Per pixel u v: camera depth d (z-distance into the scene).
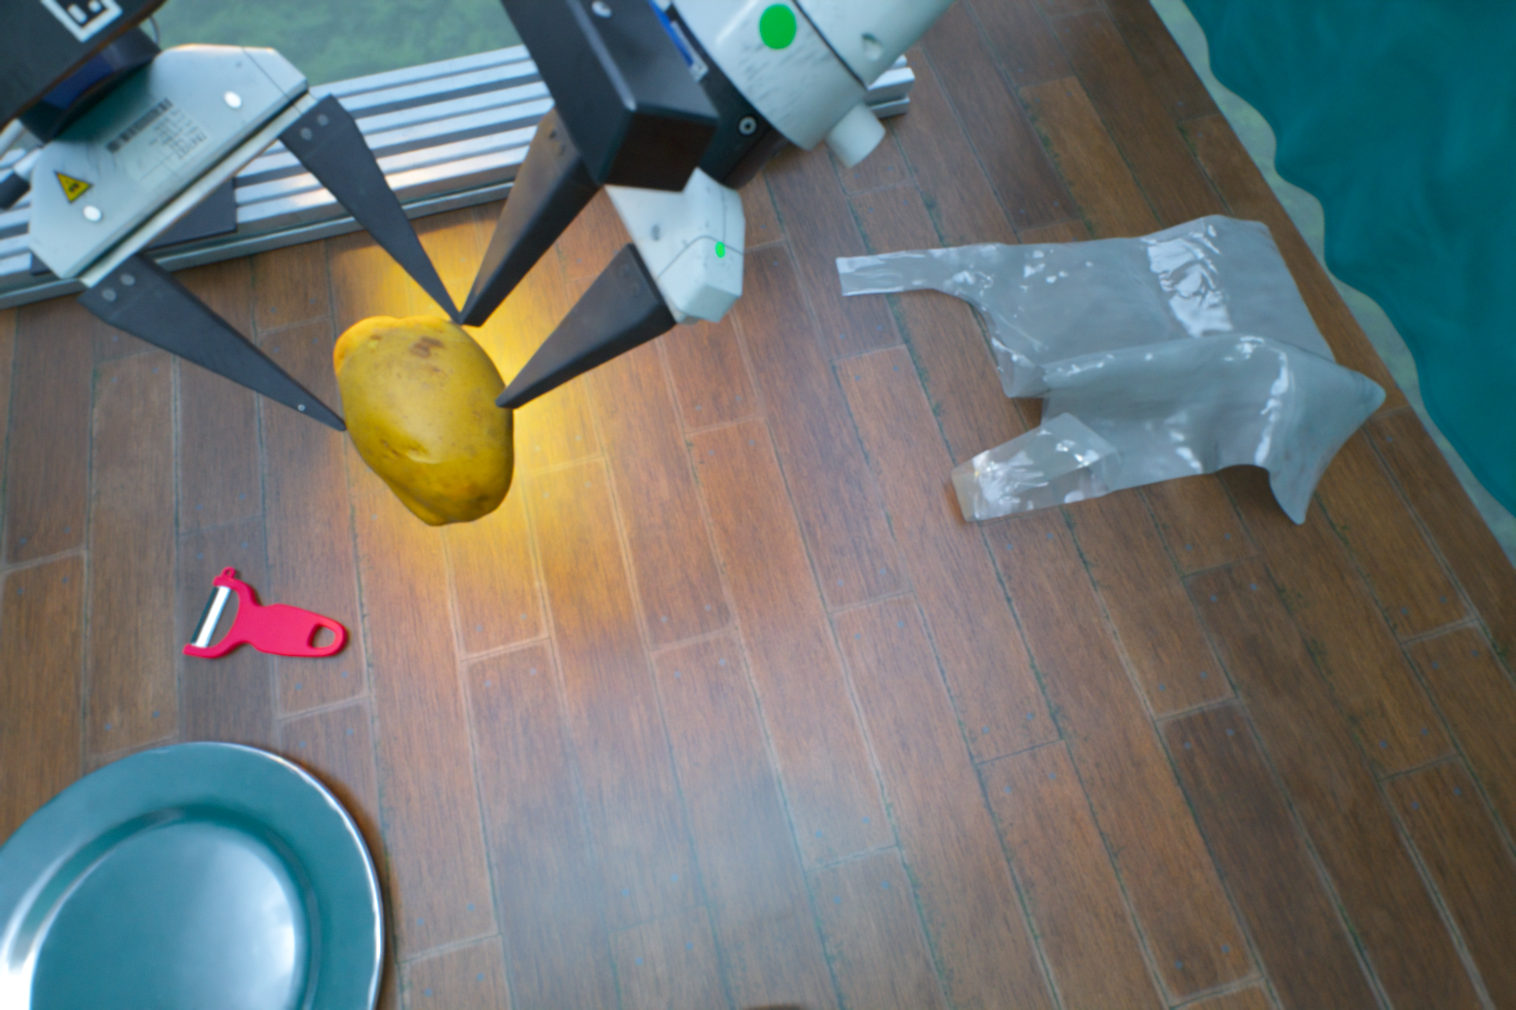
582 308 0.286
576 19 0.178
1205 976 0.483
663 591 0.570
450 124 0.676
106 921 0.490
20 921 0.483
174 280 0.306
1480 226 0.561
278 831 0.501
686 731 0.536
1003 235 0.682
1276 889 0.500
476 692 0.545
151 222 0.292
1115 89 0.743
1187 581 0.572
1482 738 0.532
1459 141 0.541
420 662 0.552
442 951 0.488
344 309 0.656
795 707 0.541
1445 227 0.580
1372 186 0.627
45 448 0.612
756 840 0.511
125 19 0.220
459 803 0.519
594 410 0.622
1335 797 0.519
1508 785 0.522
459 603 0.567
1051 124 0.727
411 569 0.576
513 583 0.572
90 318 0.654
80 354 0.642
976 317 0.652
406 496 0.344
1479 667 0.550
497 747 0.532
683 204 0.248
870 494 0.596
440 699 0.543
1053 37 0.767
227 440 0.614
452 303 0.354
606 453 0.609
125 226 0.282
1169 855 0.507
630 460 0.607
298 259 0.675
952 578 0.573
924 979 0.483
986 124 0.727
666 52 0.189
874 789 0.522
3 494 0.598
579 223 0.687
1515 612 0.563
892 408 0.622
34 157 0.269
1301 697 0.542
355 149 0.312
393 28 1.955
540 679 0.548
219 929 0.489
